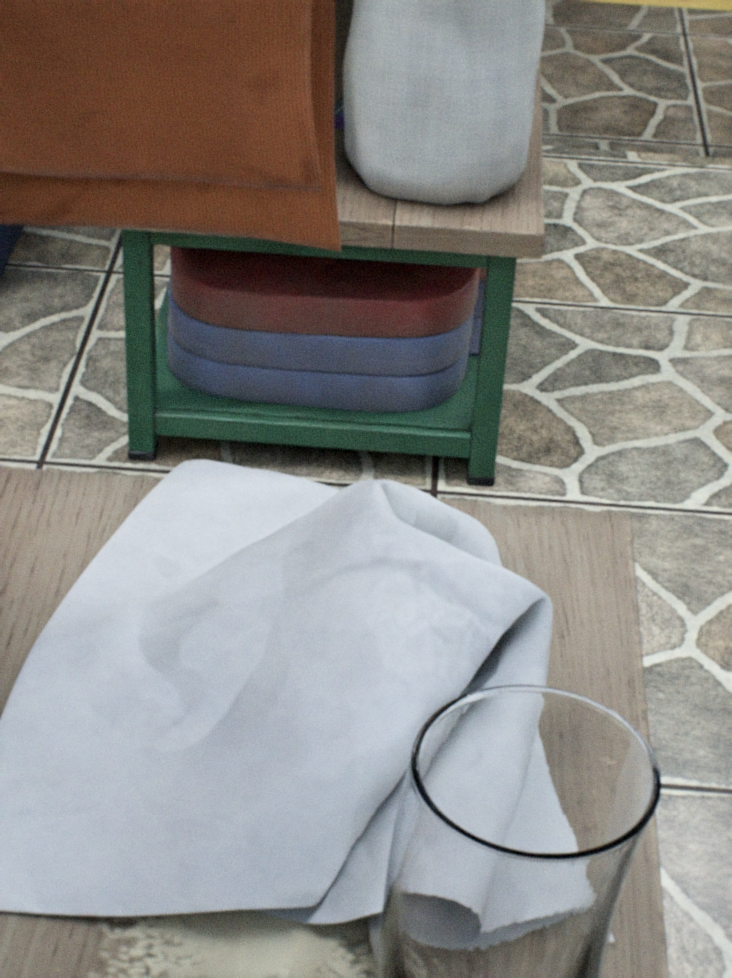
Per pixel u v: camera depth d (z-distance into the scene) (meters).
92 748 0.671
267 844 0.619
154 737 0.668
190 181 0.818
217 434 2.166
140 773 0.656
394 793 0.646
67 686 0.698
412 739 0.638
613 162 2.895
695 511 2.163
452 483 2.186
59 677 0.703
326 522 0.700
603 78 3.154
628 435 2.284
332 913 0.617
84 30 0.752
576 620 0.756
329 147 0.807
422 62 1.908
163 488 0.807
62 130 0.776
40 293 2.494
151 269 2.057
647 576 2.060
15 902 0.620
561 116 3.023
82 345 2.393
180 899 0.615
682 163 2.904
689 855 1.726
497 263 2.016
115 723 0.678
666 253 2.665
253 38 0.745
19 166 0.790
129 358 2.114
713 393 2.370
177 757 0.658
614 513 0.817
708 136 2.987
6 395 2.292
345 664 0.657
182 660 0.688
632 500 2.175
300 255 2.168
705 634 1.984
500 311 2.050
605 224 2.728
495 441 2.146
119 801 0.648
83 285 2.516
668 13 3.404
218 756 0.652
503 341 2.071
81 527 0.791
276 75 0.752
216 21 0.746
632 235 2.704
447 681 0.648
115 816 0.643
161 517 0.790
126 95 0.766
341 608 0.669
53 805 0.650
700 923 1.661
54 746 0.675
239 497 0.800
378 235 1.978
